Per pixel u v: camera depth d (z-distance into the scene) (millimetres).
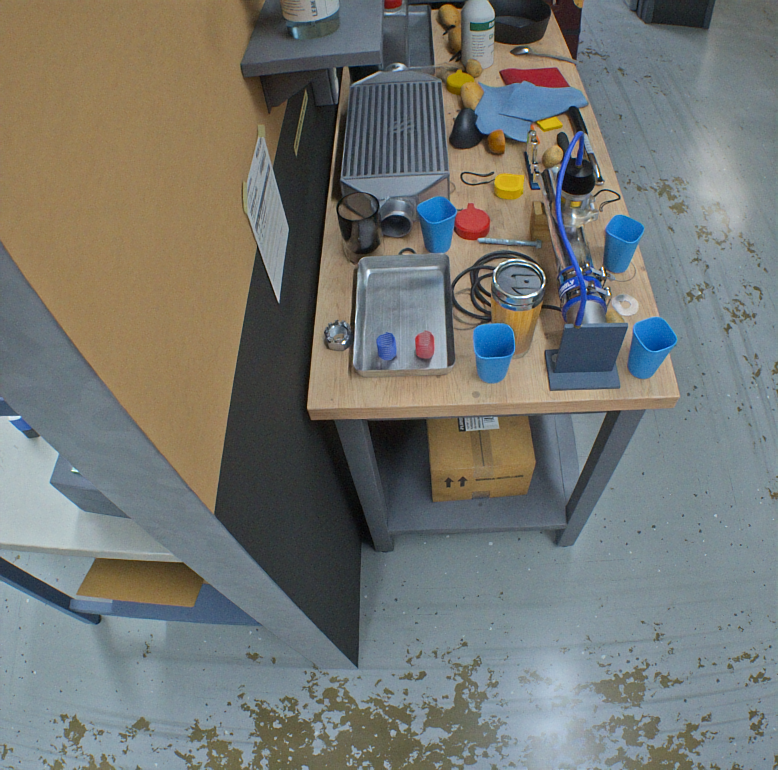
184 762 1562
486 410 1083
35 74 327
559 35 1687
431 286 1201
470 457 1560
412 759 1543
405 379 1101
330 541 1355
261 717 1628
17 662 1726
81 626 1789
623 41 3274
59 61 352
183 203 589
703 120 2837
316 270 1300
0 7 279
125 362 470
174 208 567
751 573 1712
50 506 1023
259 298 864
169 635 1766
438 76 1591
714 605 1678
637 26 3377
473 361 1109
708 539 1785
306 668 1696
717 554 1757
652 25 3385
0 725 1611
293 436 1047
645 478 1910
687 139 2757
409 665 1682
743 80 3041
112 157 441
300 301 1135
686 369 2101
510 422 1600
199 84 619
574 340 994
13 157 316
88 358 414
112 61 426
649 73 3078
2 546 1005
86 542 984
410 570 1827
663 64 3128
